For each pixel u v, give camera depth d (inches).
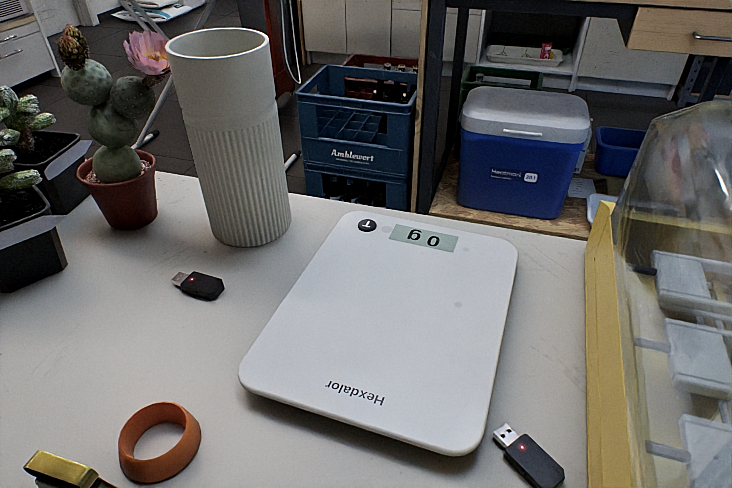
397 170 68.93
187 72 14.85
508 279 16.31
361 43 128.25
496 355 13.87
